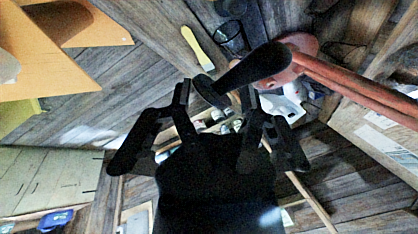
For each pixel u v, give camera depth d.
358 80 0.289
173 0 0.285
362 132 0.953
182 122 0.099
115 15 0.278
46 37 0.312
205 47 0.396
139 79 1.289
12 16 0.271
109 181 2.349
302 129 1.529
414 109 0.230
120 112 1.584
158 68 1.251
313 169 1.300
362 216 1.024
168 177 0.081
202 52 0.395
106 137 1.920
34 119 1.318
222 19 0.345
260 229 0.057
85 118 1.502
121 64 1.120
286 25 0.414
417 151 0.668
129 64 1.139
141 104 1.576
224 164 0.090
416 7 0.254
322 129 1.442
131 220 1.837
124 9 0.274
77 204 1.535
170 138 2.446
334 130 1.383
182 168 0.084
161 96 1.563
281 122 0.115
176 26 0.328
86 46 0.935
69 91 0.438
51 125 1.443
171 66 1.273
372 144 0.964
